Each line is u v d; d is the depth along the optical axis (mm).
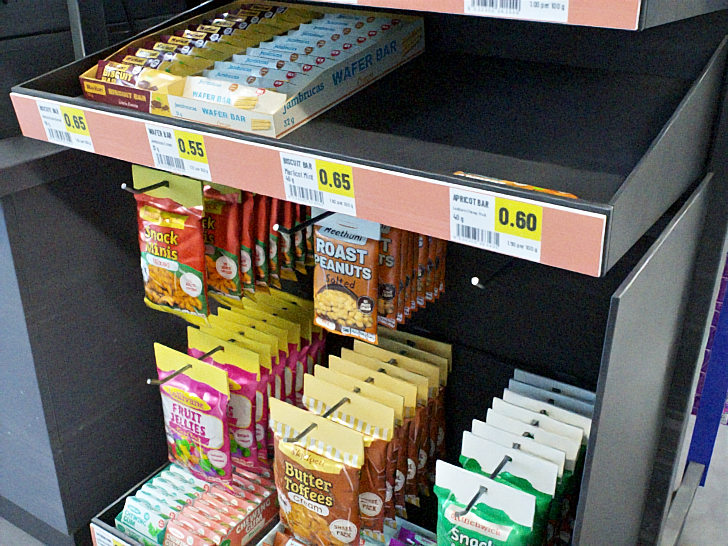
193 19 953
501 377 1009
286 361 1079
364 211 613
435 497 1139
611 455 660
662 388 833
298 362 1097
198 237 864
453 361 1042
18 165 934
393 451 931
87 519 1217
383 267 859
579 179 613
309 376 938
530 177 622
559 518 882
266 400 1037
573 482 908
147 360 1245
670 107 716
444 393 1037
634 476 813
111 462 1231
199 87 767
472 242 571
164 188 872
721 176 778
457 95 781
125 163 1111
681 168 682
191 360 971
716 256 808
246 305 1131
